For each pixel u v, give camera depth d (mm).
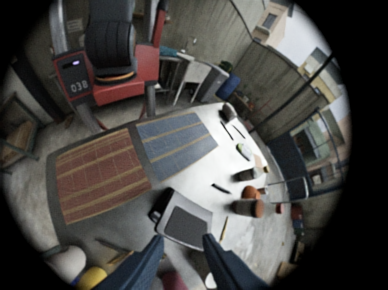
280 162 1608
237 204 223
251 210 159
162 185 235
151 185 227
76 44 342
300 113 892
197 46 1155
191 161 300
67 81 141
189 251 132
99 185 177
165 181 244
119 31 92
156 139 310
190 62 900
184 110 446
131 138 287
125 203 179
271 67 1183
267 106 1756
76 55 116
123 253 91
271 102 1603
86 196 146
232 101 2407
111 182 194
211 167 311
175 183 248
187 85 2038
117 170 217
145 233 147
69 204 108
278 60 912
